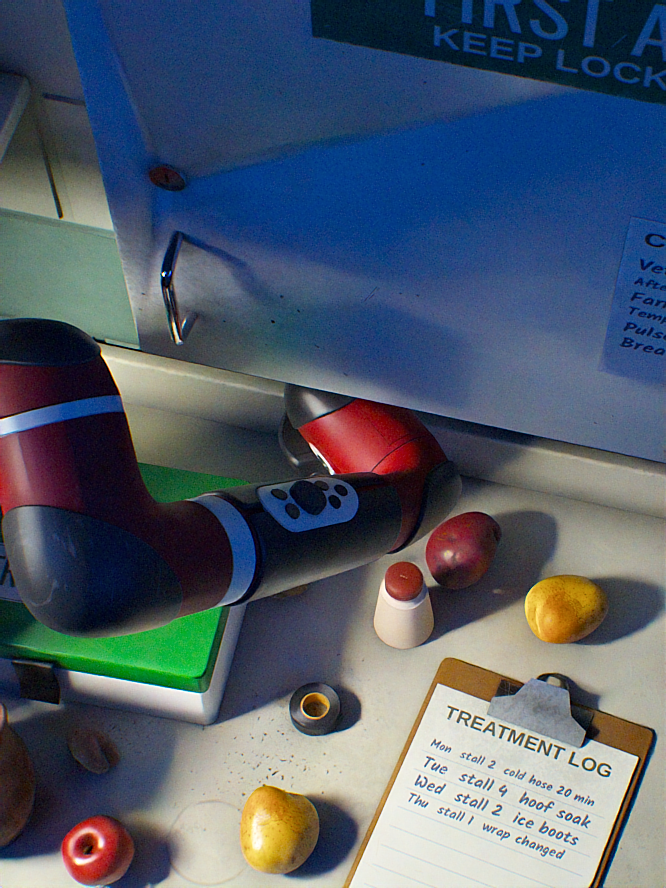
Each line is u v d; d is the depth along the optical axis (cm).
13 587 189.0
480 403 157.2
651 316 140.7
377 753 195.3
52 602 138.2
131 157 138.8
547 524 207.7
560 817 191.9
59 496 137.8
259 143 133.8
